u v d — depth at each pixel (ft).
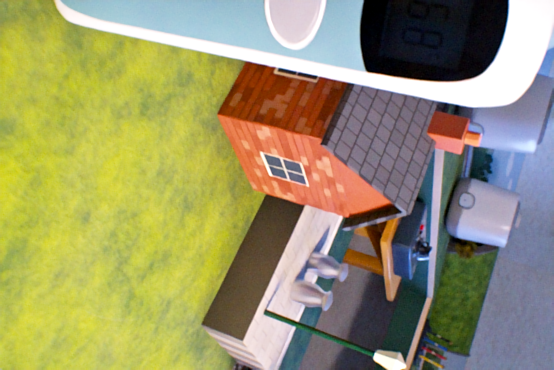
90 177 0.774
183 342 1.153
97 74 0.736
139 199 0.890
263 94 1.040
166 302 1.049
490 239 5.242
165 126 0.902
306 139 0.982
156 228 0.955
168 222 0.984
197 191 1.047
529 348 7.757
